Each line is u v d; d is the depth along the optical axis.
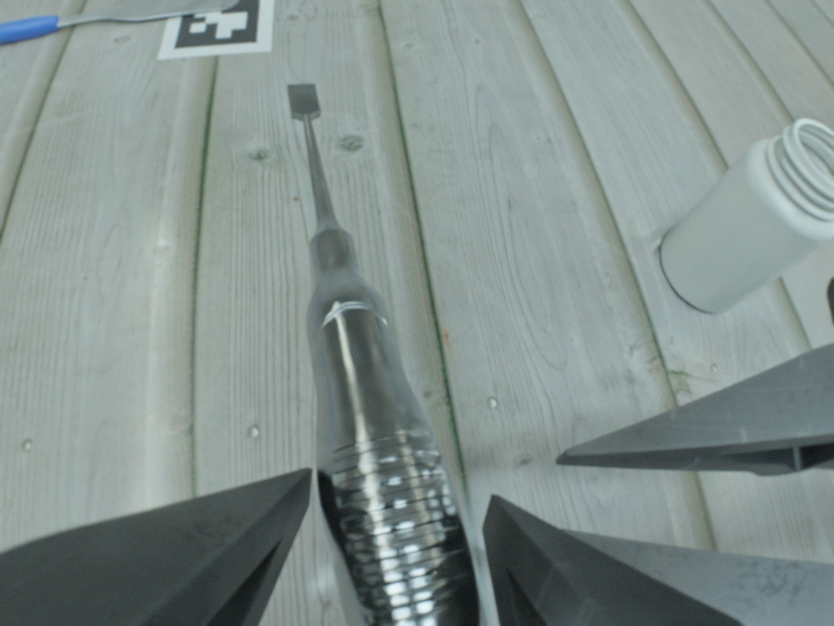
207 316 0.183
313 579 0.151
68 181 0.198
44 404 0.159
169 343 0.176
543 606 0.071
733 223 0.175
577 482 0.176
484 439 0.179
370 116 0.236
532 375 0.191
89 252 0.186
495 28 0.282
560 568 0.069
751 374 0.206
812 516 0.182
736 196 0.171
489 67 0.264
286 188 0.211
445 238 0.212
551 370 0.193
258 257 0.196
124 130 0.214
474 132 0.241
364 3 0.276
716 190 0.185
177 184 0.205
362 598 0.085
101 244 0.188
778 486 0.186
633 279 0.218
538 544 0.078
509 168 0.234
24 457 0.150
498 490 0.172
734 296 0.199
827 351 0.087
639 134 0.260
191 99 0.227
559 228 0.223
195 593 0.051
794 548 0.175
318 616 0.147
